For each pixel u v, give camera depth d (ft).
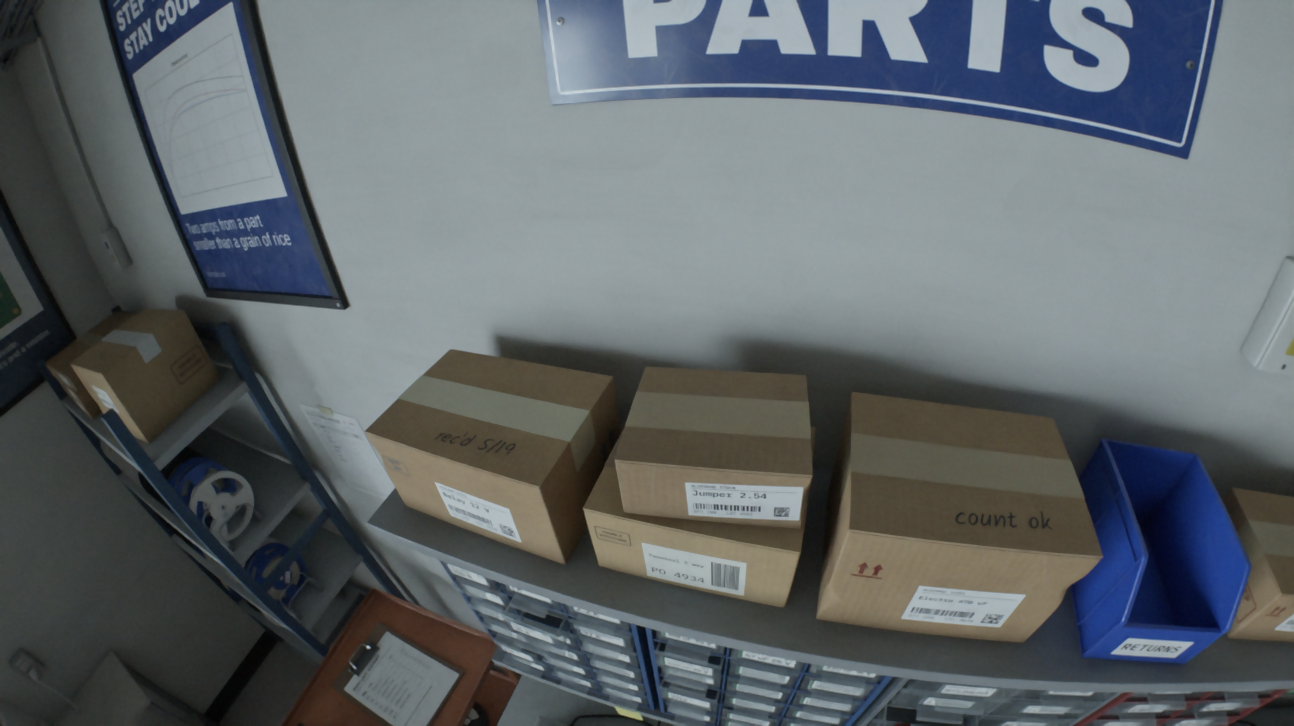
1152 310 1.185
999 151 1.153
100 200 2.920
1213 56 0.728
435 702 3.419
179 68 1.841
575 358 2.139
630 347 2.007
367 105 1.708
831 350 1.719
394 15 1.452
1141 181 1.011
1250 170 0.820
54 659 3.165
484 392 1.862
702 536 1.410
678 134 1.454
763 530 1.393
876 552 1.195
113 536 4.115
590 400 1.777
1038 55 0.955
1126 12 0.784
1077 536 1.026
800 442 1.345
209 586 5.418
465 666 3.695
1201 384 1.217
